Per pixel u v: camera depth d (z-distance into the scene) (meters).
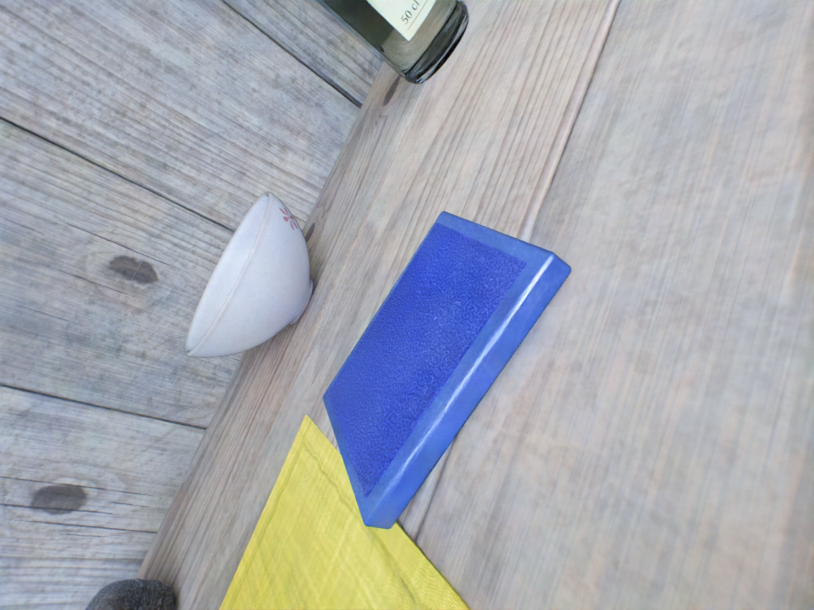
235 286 0.221
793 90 0.090
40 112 0.300
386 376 0.145
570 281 0.117
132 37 0.326
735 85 0.102
